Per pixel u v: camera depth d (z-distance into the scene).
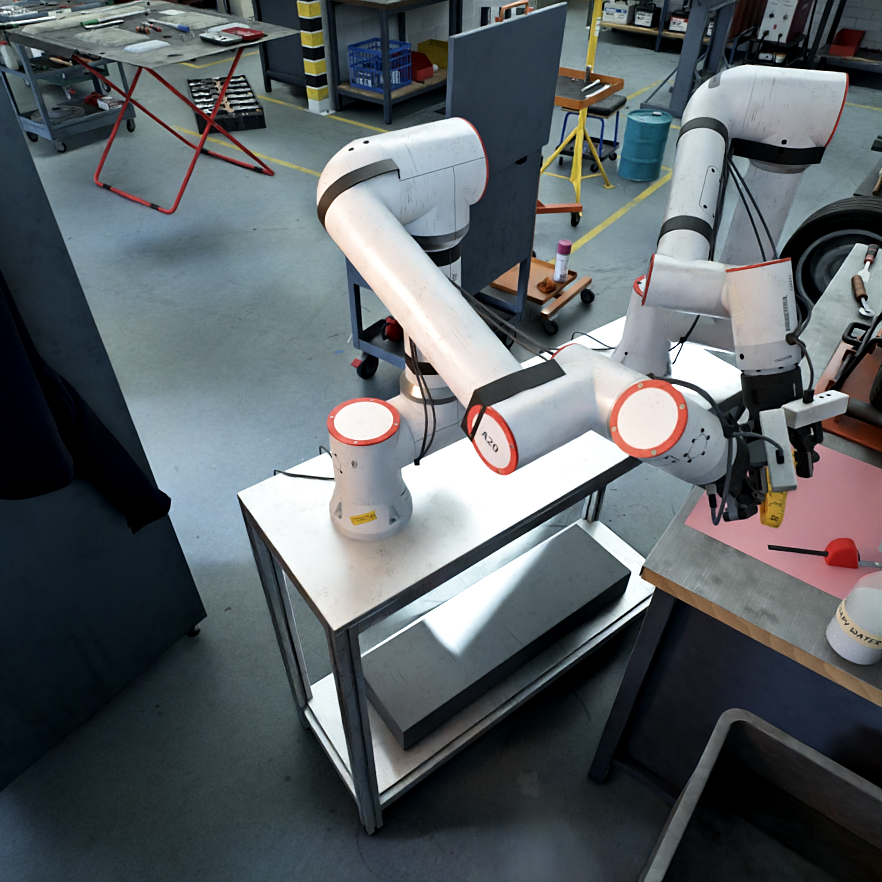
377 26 5.849
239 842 1.653
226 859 1.626
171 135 5.313
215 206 4.353
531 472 1.321
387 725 1.704
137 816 1.694
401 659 1.743
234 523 2.401
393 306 0.785
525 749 1.827
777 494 0.946
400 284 0.773
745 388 0.939
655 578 1.195
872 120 5.754
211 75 6.557
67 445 1.360
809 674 1.167
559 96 2.648
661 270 1.007
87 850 1.637
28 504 1.407
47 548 1.488
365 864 1.622
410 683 1.694
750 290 0.891
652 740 1.565
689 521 1.269
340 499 1.176
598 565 1.970
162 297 3.523
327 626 1.087
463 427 0.748
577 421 0.717
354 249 0.812
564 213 4.329
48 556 1.499
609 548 2.145
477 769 1.787
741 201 1.263
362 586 1.121
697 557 1.208
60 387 1.256
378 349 2.854
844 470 1.374
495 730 1.864
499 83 2.166
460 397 0.741
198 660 2.009
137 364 3.091
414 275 0.771
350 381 3.014
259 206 4.360
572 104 2.633
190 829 1.673
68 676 1.691
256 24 4.177
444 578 1.183
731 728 1.129
